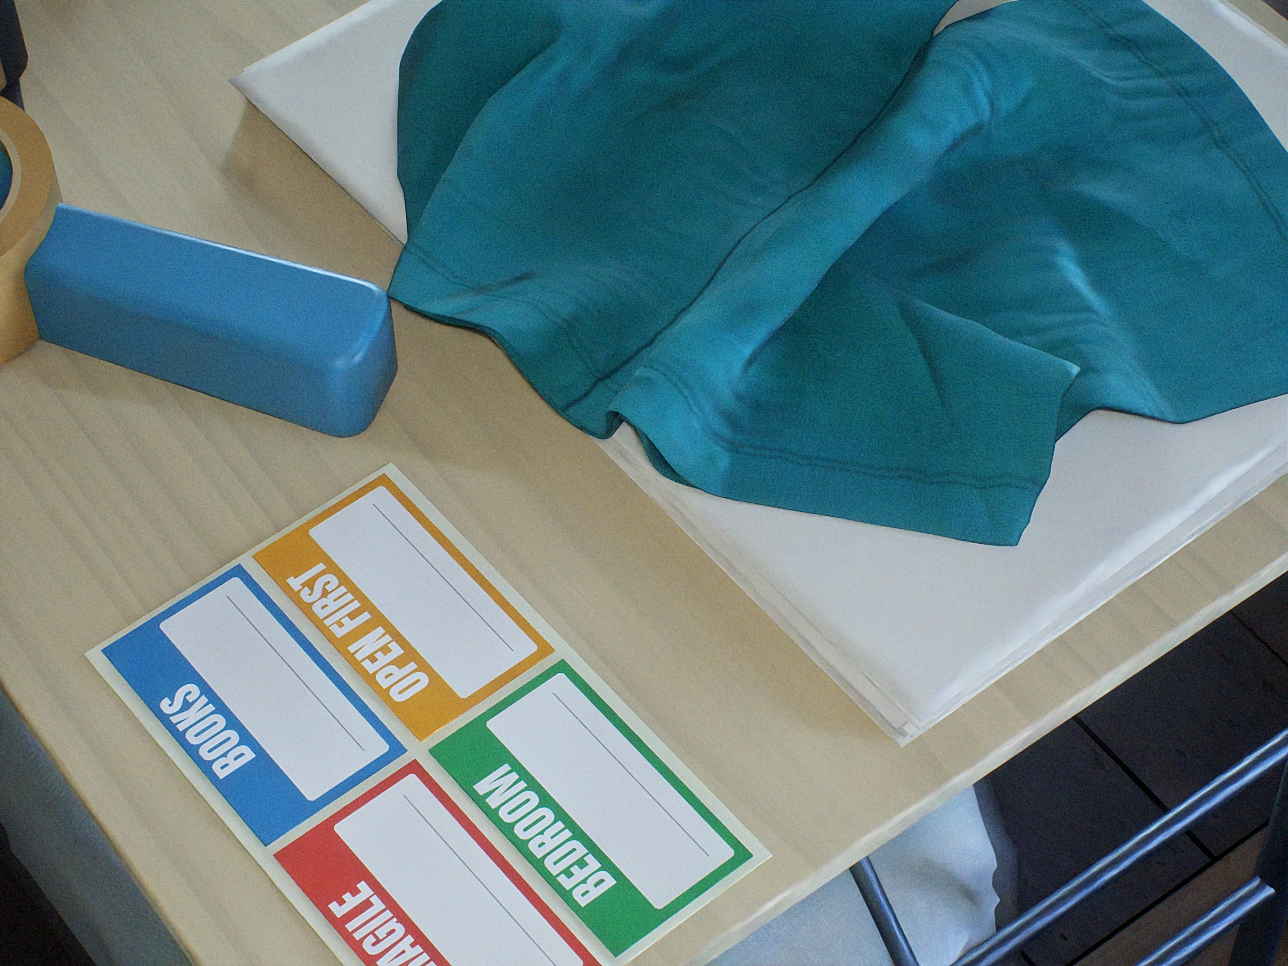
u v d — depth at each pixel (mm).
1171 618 889
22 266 929
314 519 912
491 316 923
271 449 933
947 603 878
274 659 878
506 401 946
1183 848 1678
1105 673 876
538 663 878
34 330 952
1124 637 884
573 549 907
